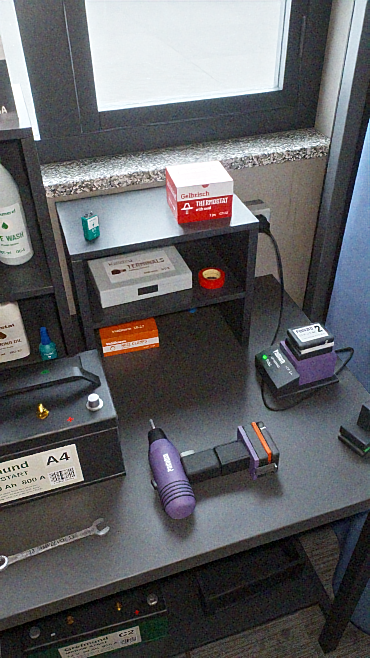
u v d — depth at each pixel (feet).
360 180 3.660
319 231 4.222
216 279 3.651
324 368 3.554
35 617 2.605
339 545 5.754
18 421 2.740
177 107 3.830
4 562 2.720
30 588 2.616
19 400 2.854
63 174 3.634
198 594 4.776
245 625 4.610
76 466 2.921
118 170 3.670
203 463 2.991
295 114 4.142
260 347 3.968
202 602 4.568
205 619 4.654
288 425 3.384
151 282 3.524
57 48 3.345
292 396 3.578
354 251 3.988
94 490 3.040
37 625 4.129
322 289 4.522
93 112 3.669
